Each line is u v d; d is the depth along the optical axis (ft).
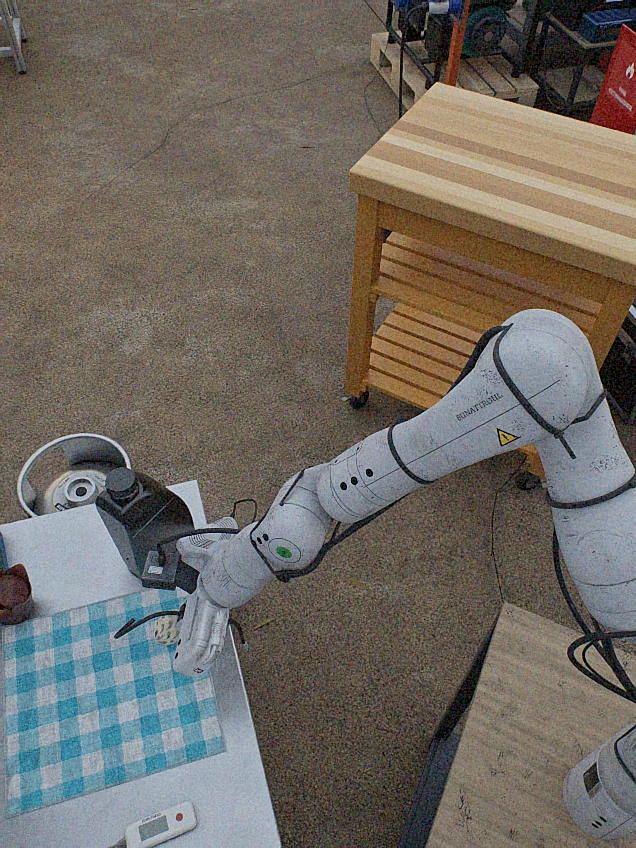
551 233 4.955
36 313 8.735
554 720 3.209
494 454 1.946
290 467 7.315
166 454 7.402
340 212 10.136
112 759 2.967
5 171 10.697
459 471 7.308
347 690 5.893
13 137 11.311
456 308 6.113
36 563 3.540
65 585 3.467
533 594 6.455
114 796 2.885
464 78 11.754
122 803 2.869
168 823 2.780
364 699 5.848
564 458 2.067
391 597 6.420
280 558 2.475
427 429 1.999
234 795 2.892
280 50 13.381
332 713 5.775
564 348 1.786
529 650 3.412
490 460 7.398
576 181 5.368
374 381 7.249
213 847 2.776
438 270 6.433
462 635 6.203
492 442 1.909
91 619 3.355
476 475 7.276
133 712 3.089
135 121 11.672
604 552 1.985
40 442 7.482
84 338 8.469
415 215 5.513
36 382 8.016
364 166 5.466
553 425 1.814
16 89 12.310
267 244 9.652
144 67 12.883
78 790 2.893
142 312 8.768
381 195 5.442
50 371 8.125
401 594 6.440
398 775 5.488
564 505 2.048
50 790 2.892
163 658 3.242
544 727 3.190
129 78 12.610
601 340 5.408
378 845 5.190
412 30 12.092
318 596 6.418
